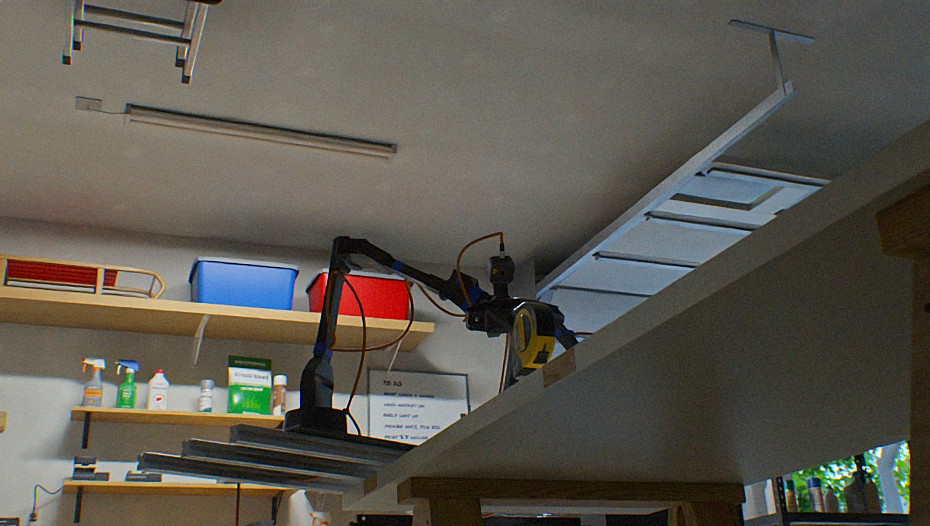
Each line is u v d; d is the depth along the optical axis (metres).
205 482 5.135
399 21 3.810
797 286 0.968
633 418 1.468
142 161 4.747
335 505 5.341
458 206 5.362
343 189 5.114
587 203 5.396
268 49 3.944
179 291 5.446
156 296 5.019
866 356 1.211
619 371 1.226
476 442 1.578
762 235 0.913
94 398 4.944
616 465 1.817
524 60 4.093
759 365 1.228
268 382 5.314
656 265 5.555
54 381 5.039
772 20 3.908
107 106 4.282
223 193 5.097
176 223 5.408
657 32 3.950
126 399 5.001
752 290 0.973
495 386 5.952
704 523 1.993
